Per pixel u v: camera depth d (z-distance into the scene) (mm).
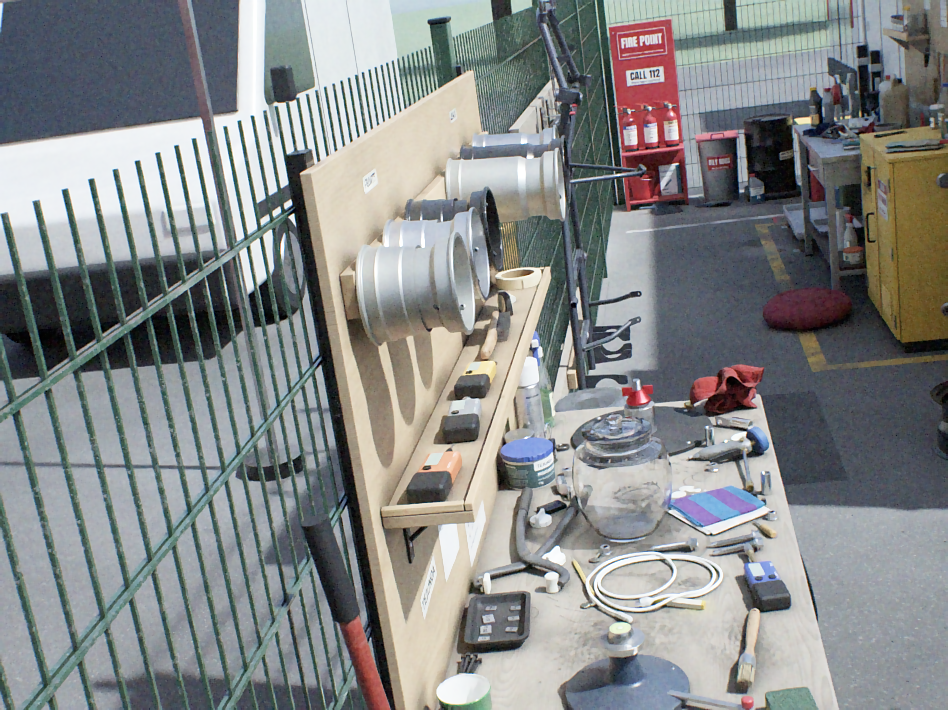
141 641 1056
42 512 915
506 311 2617
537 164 2299
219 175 1340
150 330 1132
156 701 1073
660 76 10013
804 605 2064
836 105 8347
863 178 6315
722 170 9822
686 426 2896
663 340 6568
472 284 1705
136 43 8204
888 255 5800
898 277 5706
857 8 12879
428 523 1690
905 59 7483
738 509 2418
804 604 2067
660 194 10250
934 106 6116
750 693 1843
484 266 1865
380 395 1759
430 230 1774
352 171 1720
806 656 1916
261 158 1483
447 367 2266
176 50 8127
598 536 2426
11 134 8178
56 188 7513
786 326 6378
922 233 5631
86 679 955
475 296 1789
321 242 1549
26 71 8306
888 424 5026
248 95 7951
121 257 7365
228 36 8082
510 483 2710
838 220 6922
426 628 1906
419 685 1827
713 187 9891
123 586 1044
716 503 2469
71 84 8205
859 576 3878
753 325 6598
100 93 8140
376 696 1419
